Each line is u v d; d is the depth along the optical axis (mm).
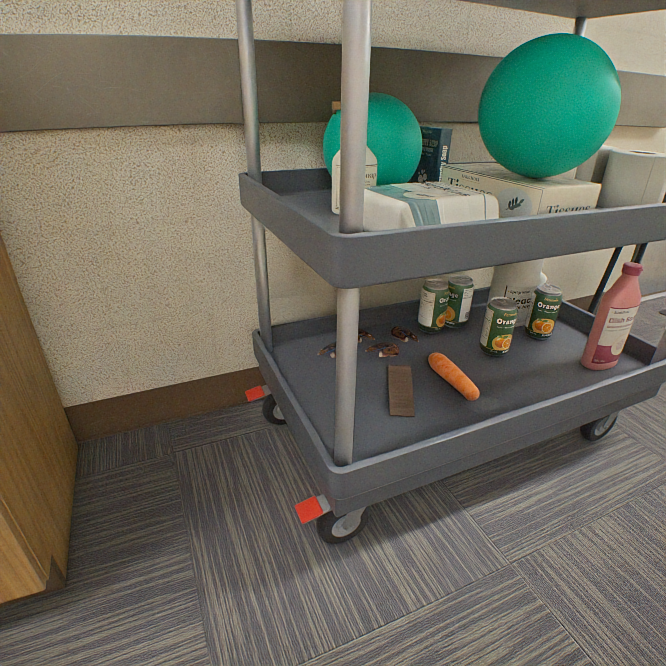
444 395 825
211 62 726
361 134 401
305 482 877
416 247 467
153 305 896
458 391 836
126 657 587
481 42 915
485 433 689
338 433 584
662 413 1077
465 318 1048
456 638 617
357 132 398
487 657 594
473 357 947
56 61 641
